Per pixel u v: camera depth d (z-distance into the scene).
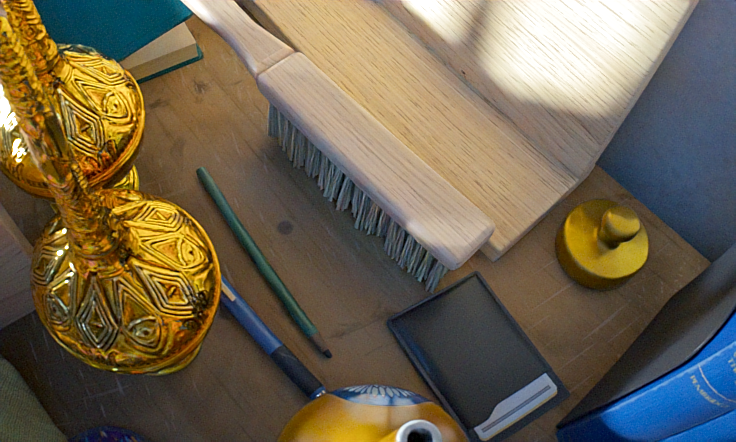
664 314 0.338
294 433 0.230
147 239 0.249
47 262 0.240
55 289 0.231
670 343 0.254
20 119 0.166
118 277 0.231
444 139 0.422
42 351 0.288
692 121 0.405
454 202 0.338
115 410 0.275
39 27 0.271
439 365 0.322
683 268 0.390
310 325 0.331
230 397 0.297
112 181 0.312
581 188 0.429
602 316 0.361
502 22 0.407
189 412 0.286
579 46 0.366
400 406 0.242
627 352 0.335
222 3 0.418
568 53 0.374
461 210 0.335
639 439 0.236
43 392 0.268
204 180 0.386
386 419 0.231
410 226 0.328
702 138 0.403
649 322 0.360
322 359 0.323
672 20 0.310
